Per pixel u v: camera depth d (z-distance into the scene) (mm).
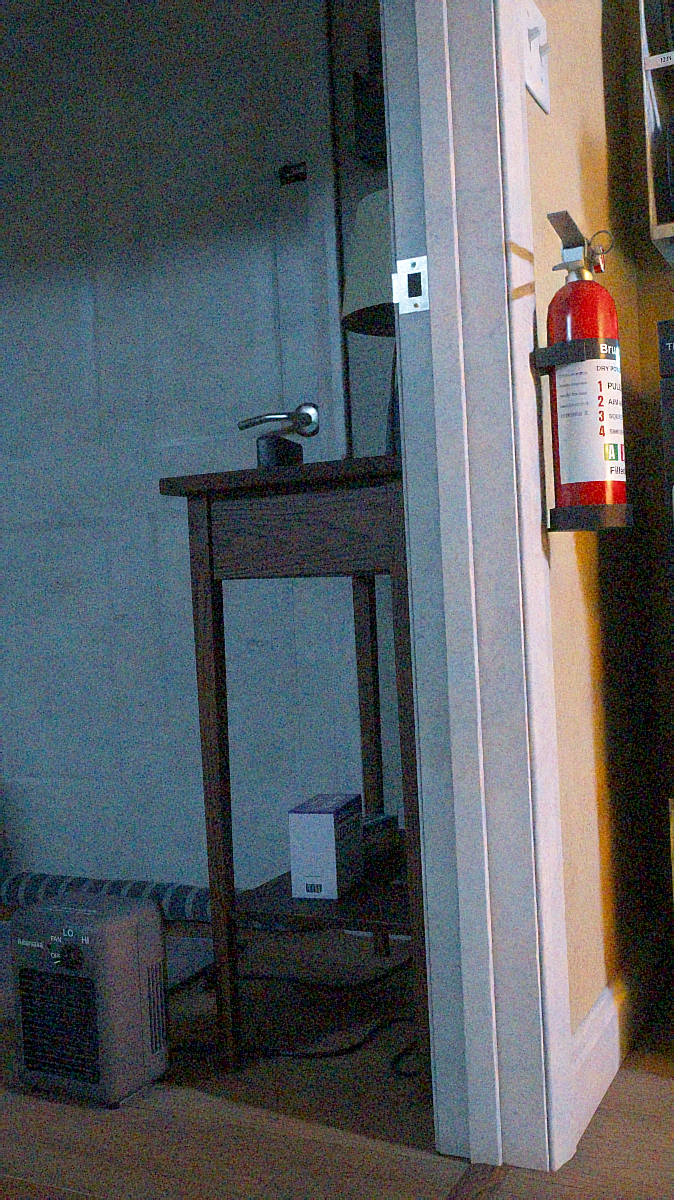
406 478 1279
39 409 2505
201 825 2352
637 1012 1588
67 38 2447
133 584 2408
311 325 2213
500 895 1240
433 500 1261
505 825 1236
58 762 2509
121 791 2436
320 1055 1557
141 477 2392
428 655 1269
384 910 1473
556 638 1347
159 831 2397
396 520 1393
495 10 1221
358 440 2086
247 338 2277
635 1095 1398
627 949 1612
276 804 2275
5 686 2575
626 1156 1253
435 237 1240
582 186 1558
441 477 1245
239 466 2290
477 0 1224
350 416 2091
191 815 2362
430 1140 1311
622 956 1582
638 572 1787
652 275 1855
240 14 2264
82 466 2456
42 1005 1469
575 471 1229
